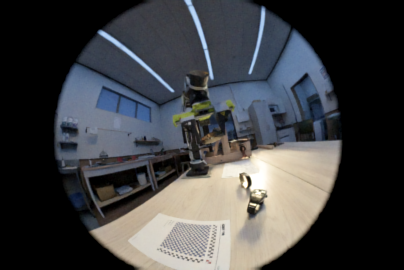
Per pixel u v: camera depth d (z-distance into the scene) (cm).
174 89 276.8
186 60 159.7
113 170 79.7
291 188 10.5
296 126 140.9
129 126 188.5
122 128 163.8
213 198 23.7
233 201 19.2
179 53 132.6
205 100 21.9
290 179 14.2
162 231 9.6
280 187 14.5
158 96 291.6
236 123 266.1
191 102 24.2
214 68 200.9
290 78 99.9
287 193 10.2
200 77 19.1
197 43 110.1
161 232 9.2
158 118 335.6
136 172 173.2
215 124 1008.9
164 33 66.9
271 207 9.9
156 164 271.0
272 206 9.9
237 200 19.0
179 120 23.5
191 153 52.7
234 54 140.9
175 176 255.4
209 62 171.5
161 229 10.2
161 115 349.2
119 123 154.6
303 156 18.9
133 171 171.5
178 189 34.4
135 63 113.8
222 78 251.2
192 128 20.6
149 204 20.9
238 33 70.2
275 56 96.7
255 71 197.2
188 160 297.6
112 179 103.2
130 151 179.5
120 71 108.7
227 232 8.5
